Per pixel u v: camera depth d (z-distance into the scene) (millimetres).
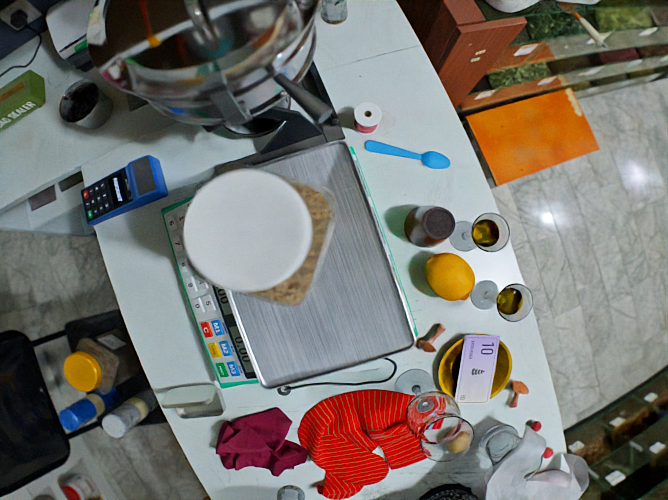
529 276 1571
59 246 1567
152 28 281
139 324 609
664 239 1585
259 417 590
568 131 1284
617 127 1616
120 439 1515
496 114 1284
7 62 640
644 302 1566
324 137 614
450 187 626
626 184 1599
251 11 283
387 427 586
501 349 598
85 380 708
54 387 1498
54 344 1539
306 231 279
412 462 594
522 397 605
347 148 509
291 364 495
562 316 1561
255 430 576
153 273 615
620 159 1607
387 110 633
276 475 570
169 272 615
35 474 611
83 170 625
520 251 1577
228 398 603
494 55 755
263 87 341
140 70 282
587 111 1619
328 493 562
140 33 282
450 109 634
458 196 625
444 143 630
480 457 598
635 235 1585
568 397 1539
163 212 579
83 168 625
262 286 277
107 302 1554
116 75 286
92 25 290
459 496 533
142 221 620
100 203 590
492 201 625
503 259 619
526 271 1572
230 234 279
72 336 935
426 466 597
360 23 643
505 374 595
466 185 626
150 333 609
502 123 1282
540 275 1574
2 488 500
